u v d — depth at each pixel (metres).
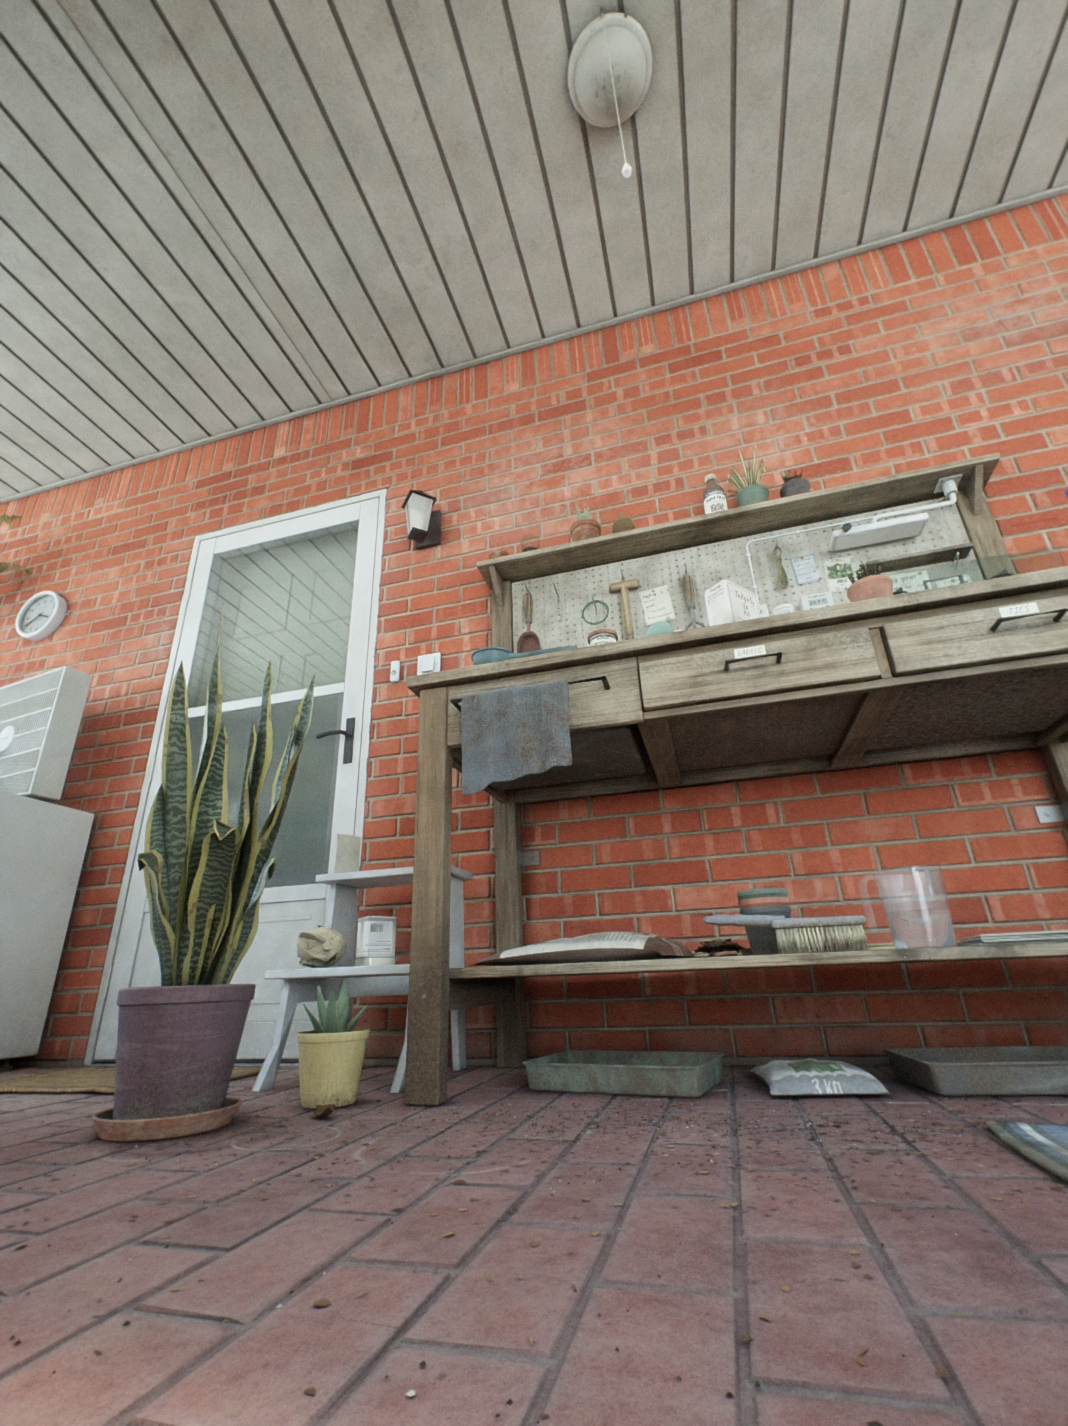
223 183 2.092
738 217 2.238
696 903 1.691
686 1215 0.587
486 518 2.396
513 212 2.199
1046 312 2.044
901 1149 0.775
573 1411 0.325
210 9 1.721
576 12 1.750
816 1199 0.614
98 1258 0.536
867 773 1.689
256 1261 0.518
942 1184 0.644
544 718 1.305
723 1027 1.572
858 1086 1.109
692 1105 1.075
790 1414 0.318
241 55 1.815
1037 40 1.834
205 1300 0.456
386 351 2.665
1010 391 1.978
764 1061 1.522
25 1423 0.332
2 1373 0.378
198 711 2.453
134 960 2.126
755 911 1.236
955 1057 1.263
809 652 1.247
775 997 1.561
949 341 2.108
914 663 1.183
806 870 1.646
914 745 1.636
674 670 1.314
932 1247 0.500
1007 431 1.933
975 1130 0.858
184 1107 1.002
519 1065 1.622
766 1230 0.545
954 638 1.179
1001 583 1.181
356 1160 0.810
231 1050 1.081
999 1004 1.434
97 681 2.671
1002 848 1.542
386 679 2.250
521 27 1.773
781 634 1.296
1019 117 2.000
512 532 2.334
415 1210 0.624
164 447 3.095
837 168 2.111
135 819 2.340
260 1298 0.456
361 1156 0.828
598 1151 0.812
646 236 2.294
